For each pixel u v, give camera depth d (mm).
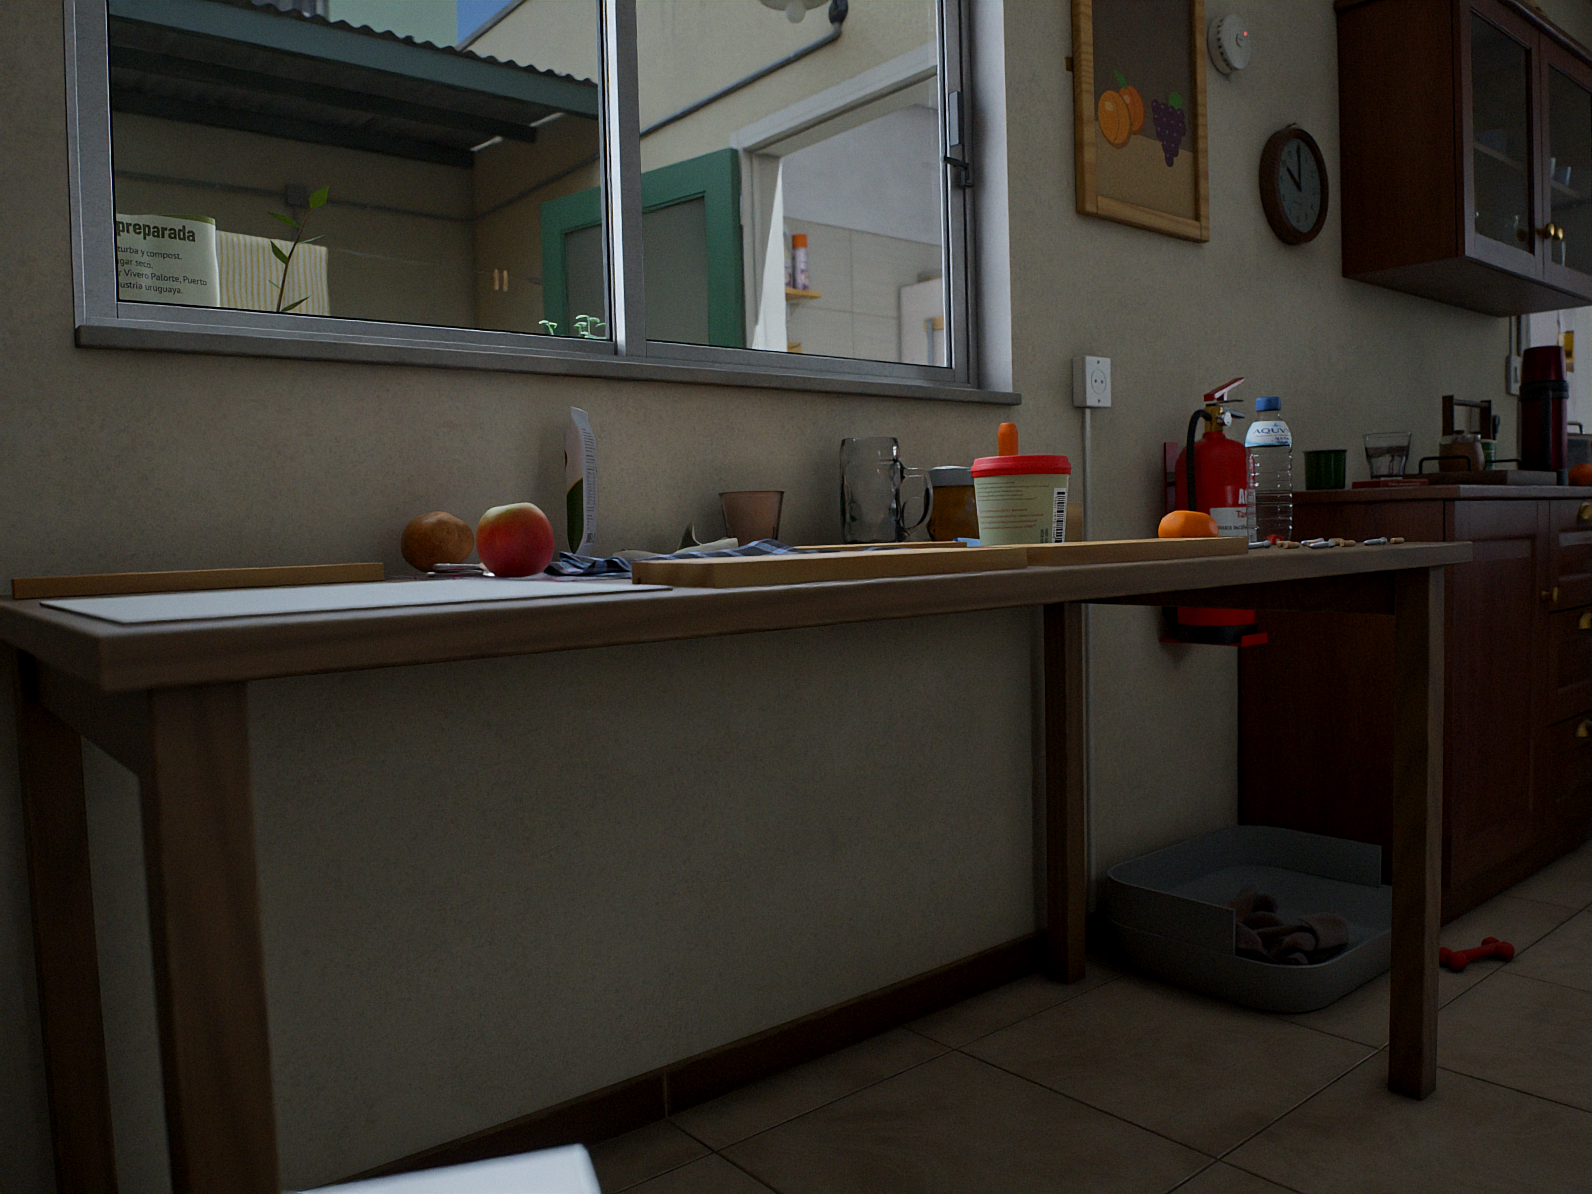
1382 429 2933
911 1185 1435
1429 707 1557
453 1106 1427
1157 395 2310
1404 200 2654
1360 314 2844
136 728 625
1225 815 2512
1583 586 2630
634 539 1568
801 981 1773
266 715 1278
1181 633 2266
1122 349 2235
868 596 870
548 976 1505
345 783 1335
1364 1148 1476
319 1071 1323
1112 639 2238
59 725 1080
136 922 1201
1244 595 1769
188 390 1220
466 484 1417
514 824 1469
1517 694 2390
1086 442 2160
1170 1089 1658
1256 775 2498
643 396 1571
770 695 1721
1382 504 2260
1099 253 2183
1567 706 2584
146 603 790
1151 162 2263
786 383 1695
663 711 1604
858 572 931
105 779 1180
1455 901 2297
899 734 1889
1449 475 2498
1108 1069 1727
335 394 1316
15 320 1118
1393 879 1604
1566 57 2962
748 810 1701
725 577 849
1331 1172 1425
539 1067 1500
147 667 569
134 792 1197
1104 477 2208
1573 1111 1538
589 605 724
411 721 1382
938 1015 1942
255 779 1273
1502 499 2358
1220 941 1937
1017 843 2081
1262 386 2561
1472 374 3285
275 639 607
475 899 1439
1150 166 2261
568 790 1516
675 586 882
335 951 1332
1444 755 2198
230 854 620
